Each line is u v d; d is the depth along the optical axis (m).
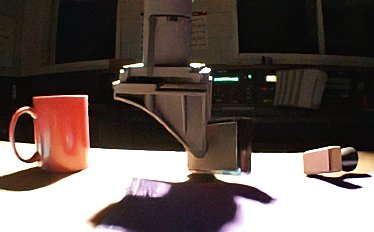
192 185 0.295
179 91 0.293
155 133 2.437
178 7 0.298
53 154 0.332
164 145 1.957
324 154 0.287
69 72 2.603
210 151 0.320
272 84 2.082
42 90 2.669
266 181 0.306
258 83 2.098
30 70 2.687
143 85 0.295
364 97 1.782
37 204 0.222
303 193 0.254
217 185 0.296
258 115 1.655
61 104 0.333
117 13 2.477
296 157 0.432
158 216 0.211
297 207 0.221
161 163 0.412
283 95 1.800
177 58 0.310
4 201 0.215
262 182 0.302
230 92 2.135
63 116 0.335
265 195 0.257
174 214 0.217
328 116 1.587
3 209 0.197
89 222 0.198
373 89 1.938
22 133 2.040
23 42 2.692
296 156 0.440
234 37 2.325
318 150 0.299
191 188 0.283
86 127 0.370
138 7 2.455
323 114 1.591
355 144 2.168
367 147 2.149
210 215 0.215
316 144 2.226
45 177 0.311
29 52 2.680
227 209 0.227
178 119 0.318
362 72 1.957
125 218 0.203
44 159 0.333
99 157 0.445
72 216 0.206
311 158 0.311
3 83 2.459
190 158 0.345
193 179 0.328
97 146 1.885
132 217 0.206
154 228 0.190
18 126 2.033
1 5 2.283
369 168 0.329
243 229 0.187
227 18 2.337
